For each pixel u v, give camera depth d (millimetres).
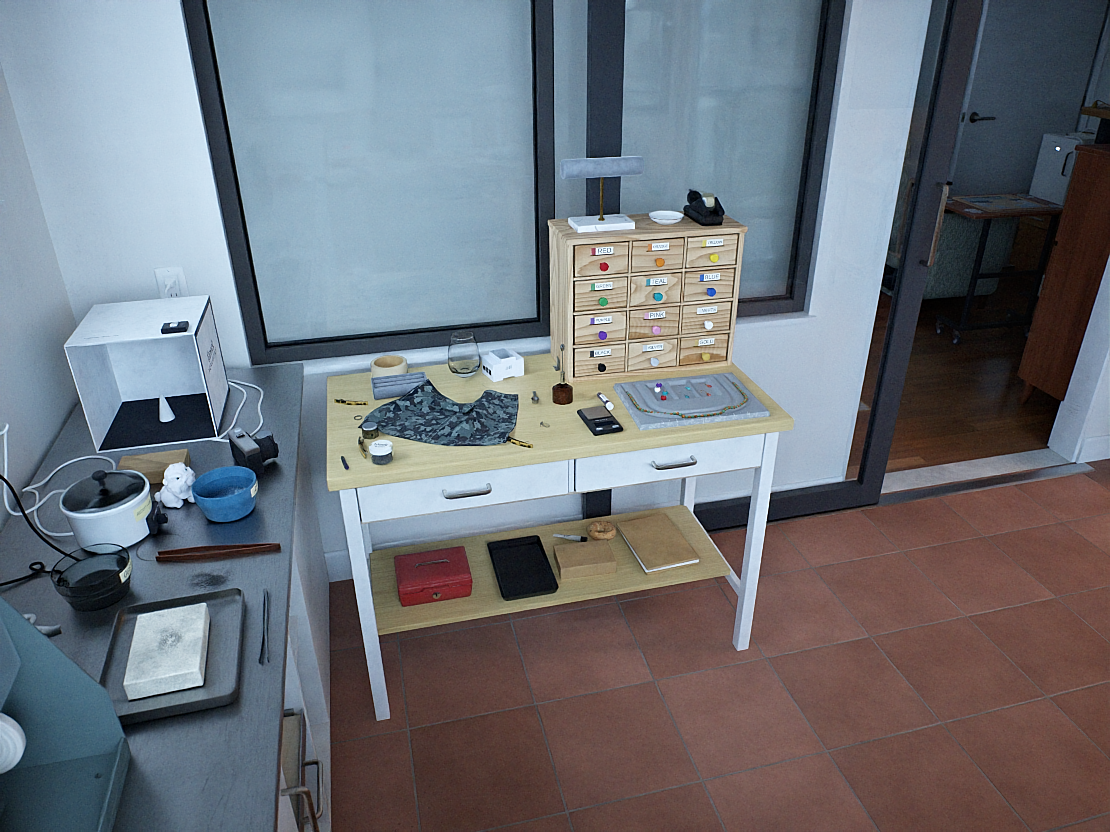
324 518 2501
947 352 4232
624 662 2286
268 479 1639
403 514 1832
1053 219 4095
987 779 1935
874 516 2914
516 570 2314
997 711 2118
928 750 2011
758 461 2019
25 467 1663
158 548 1435
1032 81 4916
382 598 2214
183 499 1574
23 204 1808
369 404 2023
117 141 1893
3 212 1649
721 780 1940
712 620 2437
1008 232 4567
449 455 1801
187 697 1127
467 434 1869
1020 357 4175
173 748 1053
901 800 1886
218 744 1060
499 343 2393
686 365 2195
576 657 2303
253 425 1842
